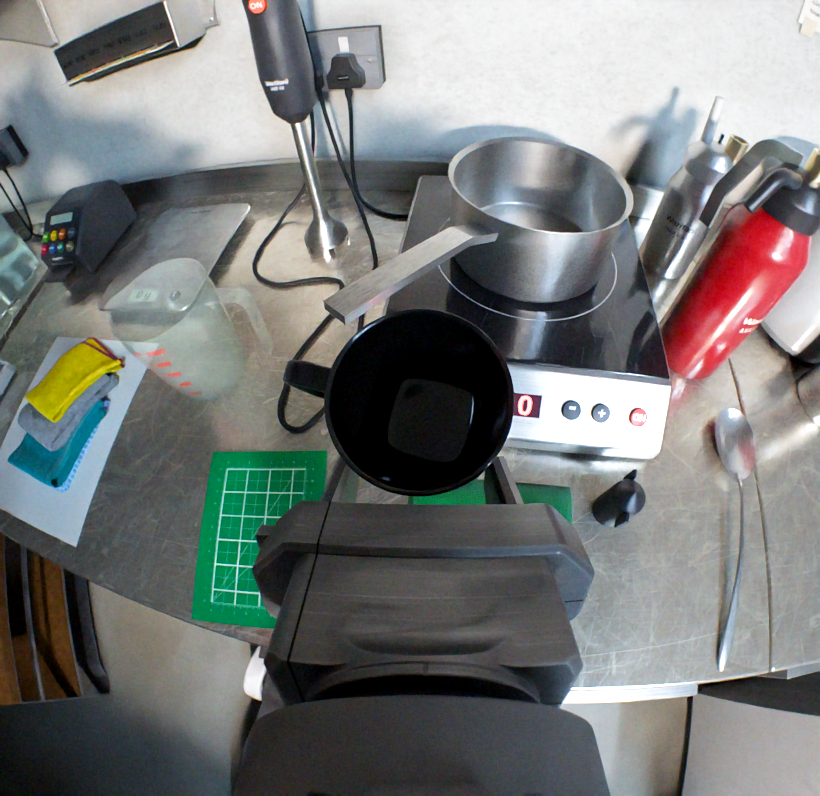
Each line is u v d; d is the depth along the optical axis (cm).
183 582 34.4
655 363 36.5
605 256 36.8
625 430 36.7
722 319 34.5
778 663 26.8
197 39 42.6
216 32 41.9
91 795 71.1
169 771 81.6
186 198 68.2
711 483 37.4
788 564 31.8
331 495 16.3
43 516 37.2
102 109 51.4
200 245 56.8
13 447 42.0
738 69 35.6
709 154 36.1
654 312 39.7
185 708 93.5
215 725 91.5
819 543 32.3
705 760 67.7
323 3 39.0
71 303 55.9
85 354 47.3
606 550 35.0
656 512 36.4
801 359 43.8
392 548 12.0
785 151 23.2
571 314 39.7
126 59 36.6
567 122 50.7
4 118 48.3
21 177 62.9
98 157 60.9
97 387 43.5
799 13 24.7
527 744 5.5
